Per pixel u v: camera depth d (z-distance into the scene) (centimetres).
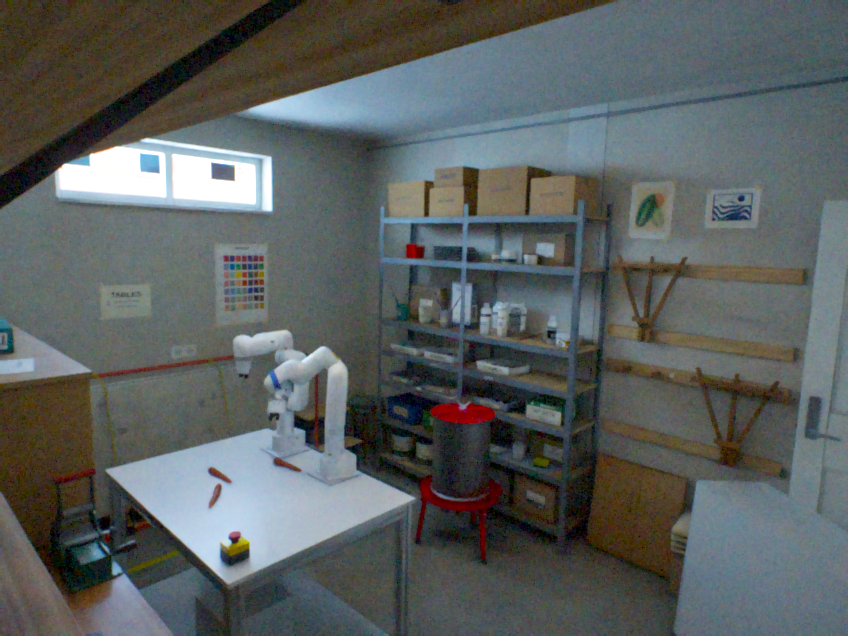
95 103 31.6
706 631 240.8
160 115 34.3
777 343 276.2
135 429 338.1
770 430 281.3
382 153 465.8
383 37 20.2
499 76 281.4
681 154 300.9
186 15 18.7
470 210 369.8
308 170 436.8
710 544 242.2
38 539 164.6
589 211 321.6
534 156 364.5
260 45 21.4
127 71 25.2
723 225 288.9
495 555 326.7
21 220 305.9
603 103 328.9
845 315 244.6
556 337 331.4
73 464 169.3
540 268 324.6
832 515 253.4
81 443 170.3
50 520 166.4
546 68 266.7
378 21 18.7
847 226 240.8
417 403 446.6
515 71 272.6
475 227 403.1
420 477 432.3
